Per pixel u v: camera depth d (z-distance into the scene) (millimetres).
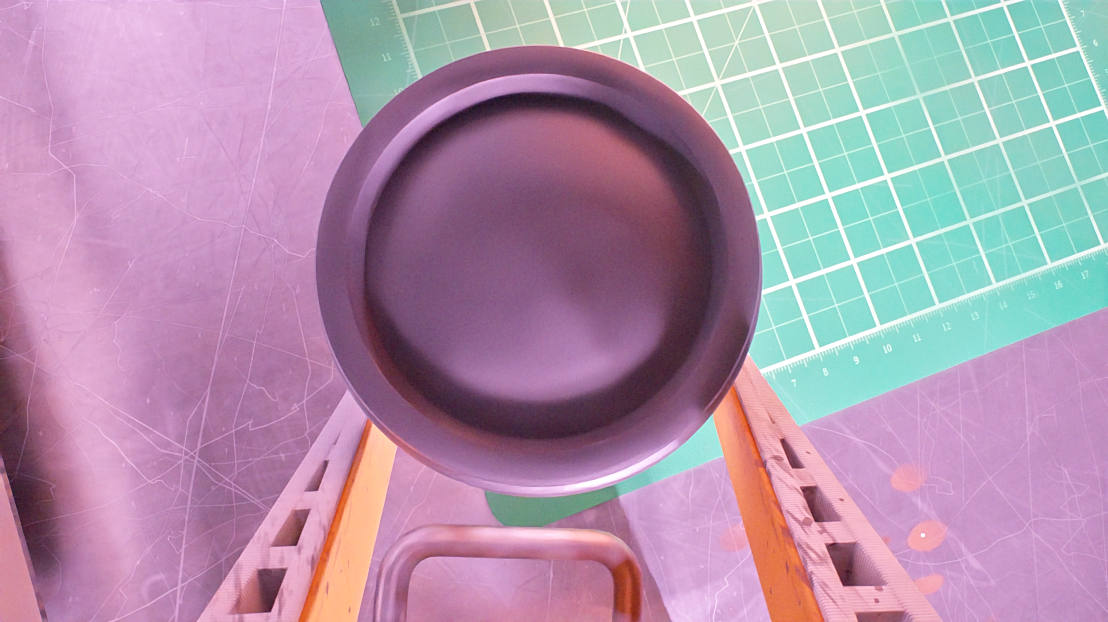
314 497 102
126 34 254
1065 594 285
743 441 112
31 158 243
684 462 264
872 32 303
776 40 295
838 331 281
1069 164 310
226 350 245
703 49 288
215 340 245
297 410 246
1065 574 287
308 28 265
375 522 116
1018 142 307
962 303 292
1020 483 289
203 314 246
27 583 205
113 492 234
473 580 249
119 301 242
